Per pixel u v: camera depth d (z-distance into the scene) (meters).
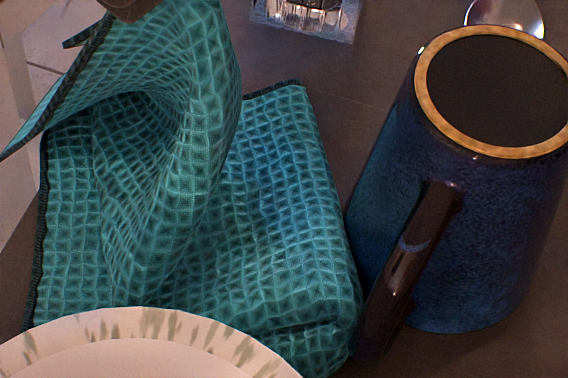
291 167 0.439
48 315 0.399
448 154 0.339
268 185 0.437
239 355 0.322
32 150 1.252
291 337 0.391
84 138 0.455
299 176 0.434
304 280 0.388
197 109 0.346
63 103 0.391
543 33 0.507
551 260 0.441
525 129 0.342
